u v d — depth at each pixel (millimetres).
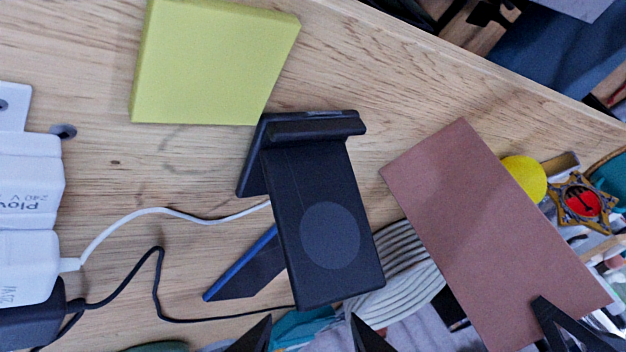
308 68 267
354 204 311
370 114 335
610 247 1362
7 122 208
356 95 308
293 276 272
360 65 284
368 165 400
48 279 217
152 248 341
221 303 531
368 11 271
